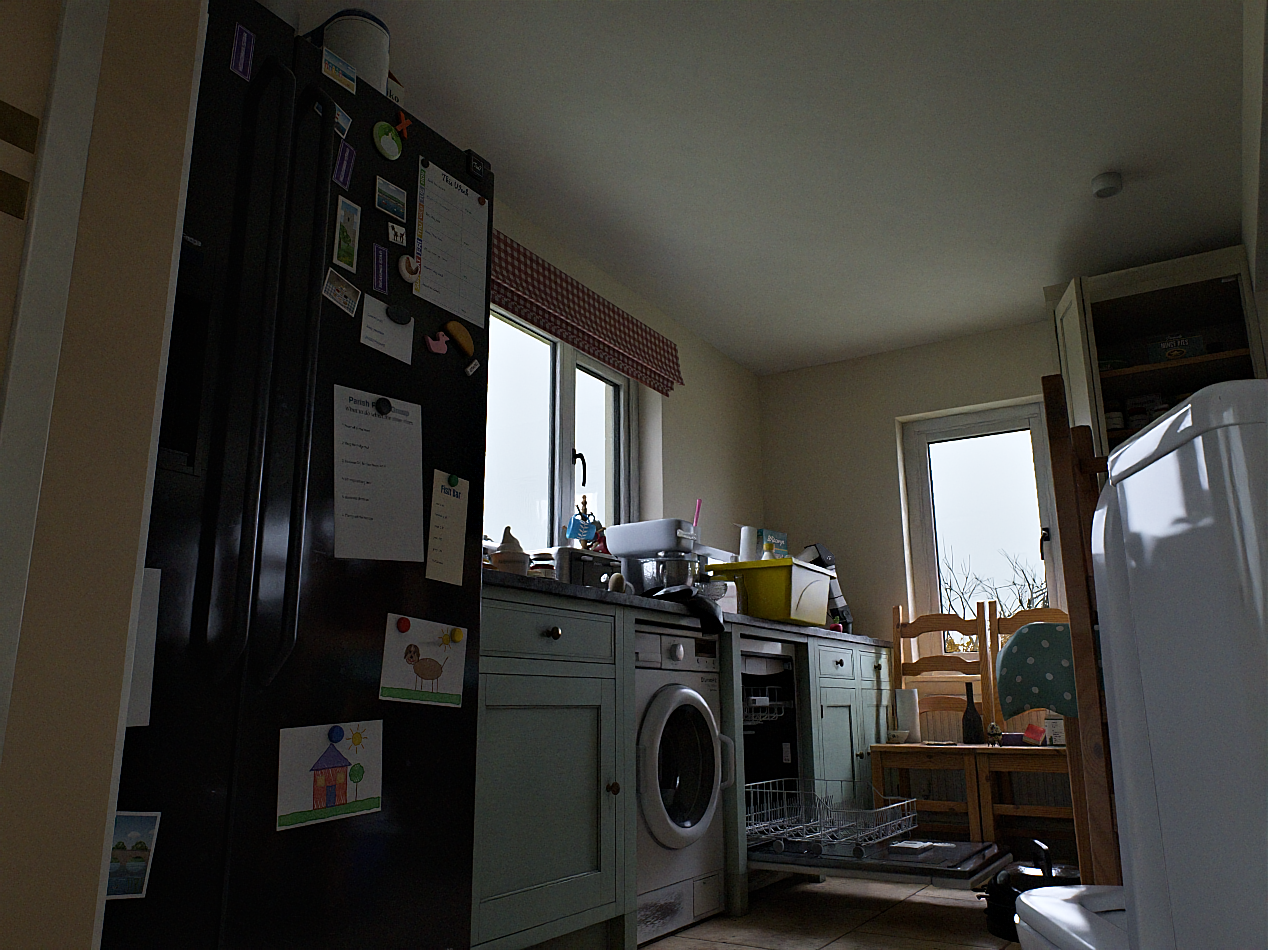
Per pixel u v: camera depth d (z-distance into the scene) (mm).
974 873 2683
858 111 2859
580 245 3680
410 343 1809
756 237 3623
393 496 1720
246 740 1405
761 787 3581
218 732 1368
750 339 4631
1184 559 592
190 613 1355
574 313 3540
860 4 2423
